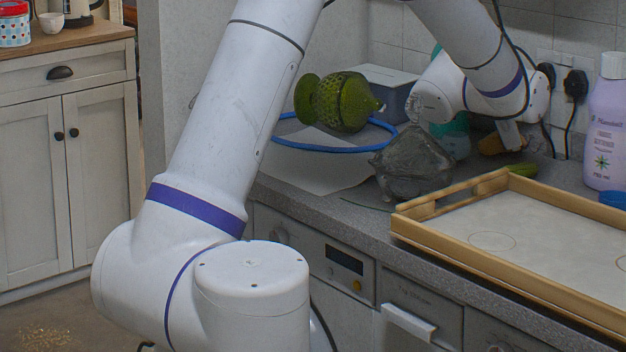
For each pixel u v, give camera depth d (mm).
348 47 2587
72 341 3226
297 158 2182
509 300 1533
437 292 1735
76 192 3526
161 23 2233
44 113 3400
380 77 2406
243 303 1255
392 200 1936
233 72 1486
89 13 3661
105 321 3346
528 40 2182
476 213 1789
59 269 3536
